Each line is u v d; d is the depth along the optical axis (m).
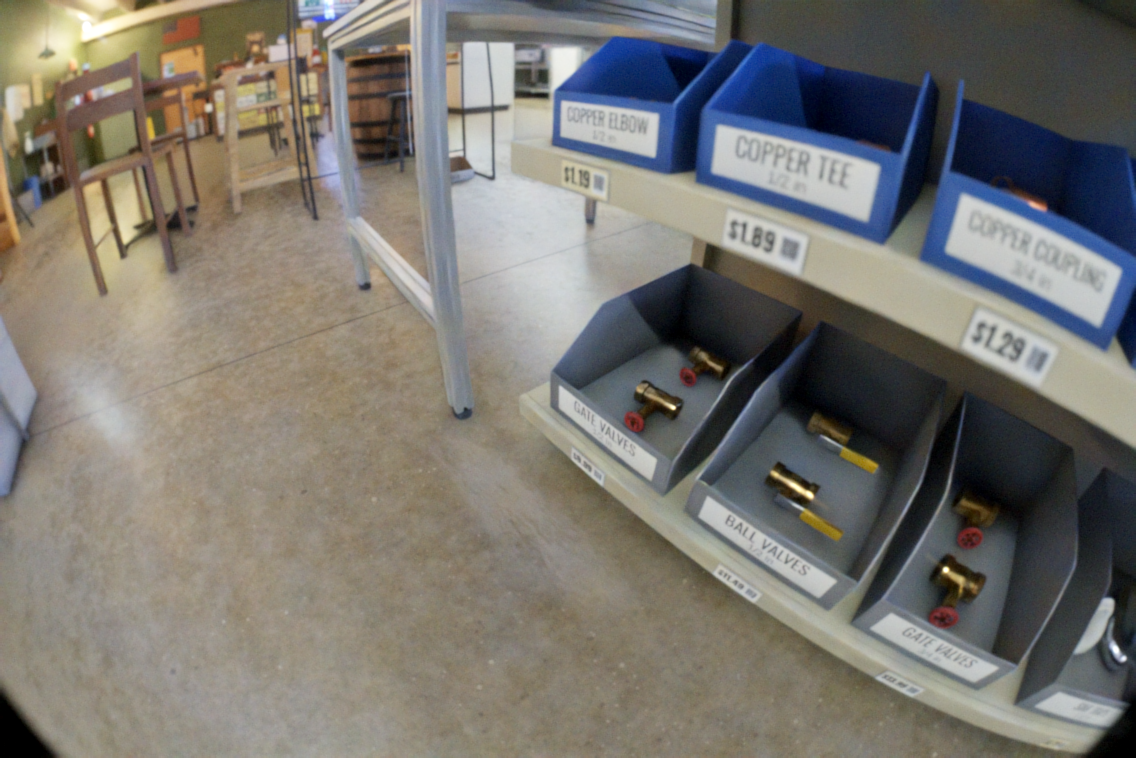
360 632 0.380
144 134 1.000
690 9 0.723
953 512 0.368
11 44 1.463
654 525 0.455
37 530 0.247
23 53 1.838
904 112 0.378
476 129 3.895
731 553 0.389
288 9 1.455
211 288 1.121
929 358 0.511
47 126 2.740
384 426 0.720
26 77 2.077
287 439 0.656
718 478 0.480
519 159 0.455
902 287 0.204
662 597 0.460
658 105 0.328
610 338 0.636
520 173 0.461
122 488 0.441
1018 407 0.391
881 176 0.215
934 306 0.190
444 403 0.788
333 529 0.514
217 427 0.643
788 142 0.257
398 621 0.406
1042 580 0.176
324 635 0.362
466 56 4.747
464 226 1.617
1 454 0.273
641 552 0.525
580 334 0.585
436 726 0.285
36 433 0.425
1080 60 0.220
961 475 0.405
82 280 1.095
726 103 0.314
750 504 0.443
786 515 0.422
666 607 0.446
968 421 0.396
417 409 0.767
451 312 0.663
